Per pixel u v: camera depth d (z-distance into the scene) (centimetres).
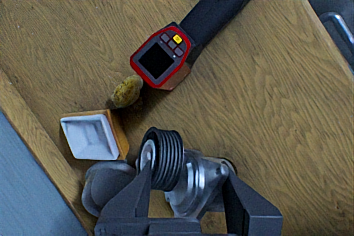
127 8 42.3
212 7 30.6
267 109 37.8
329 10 104.4
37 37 54.3
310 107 35.1
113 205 17.5
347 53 106.8
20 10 53.7
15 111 62.0
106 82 50.1
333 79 32.7
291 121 36.9
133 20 42.6
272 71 35.7
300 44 33.0
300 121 36.3
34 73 58.9
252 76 37.1
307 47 32.7
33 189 60.8
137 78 45.3
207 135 44.0
